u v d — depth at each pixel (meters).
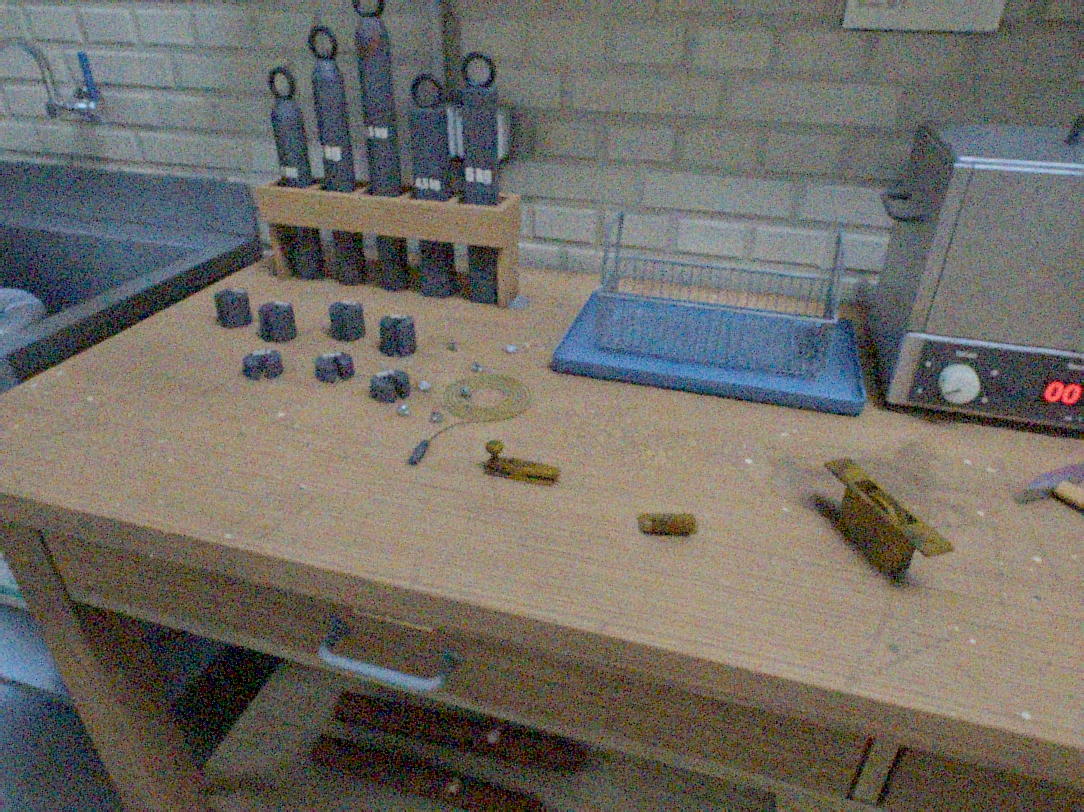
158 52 1.165
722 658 0.485
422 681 0.600
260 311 0.880
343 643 0.668
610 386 0.809
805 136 0.952
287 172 0.999
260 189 1.001
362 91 0.916
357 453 0.689
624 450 0.699
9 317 1.207
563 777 1.128
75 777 1.349
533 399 0.782
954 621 0.515
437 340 0.907
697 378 0.784
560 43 0.984
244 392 0.788
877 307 0.883
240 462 0.674
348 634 0.659
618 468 0.673
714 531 0.597
